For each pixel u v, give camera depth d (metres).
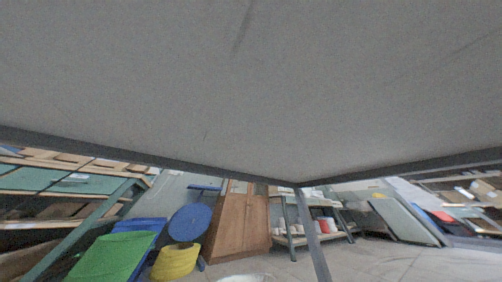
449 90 0.127
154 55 0.105
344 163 0.331
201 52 0.102
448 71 0.110
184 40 0.095
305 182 0.551
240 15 0.082
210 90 0.135
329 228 1.698
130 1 0.077
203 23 0.086
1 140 0.200
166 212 1.163
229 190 1.374
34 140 0.214
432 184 3.207
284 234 1.245
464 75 0.113
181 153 0.297
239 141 0.236
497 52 0.097
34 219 0.550
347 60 0.104
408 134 0.201
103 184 0.660
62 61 0.111
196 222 1.042
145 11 0.081
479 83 0.120
